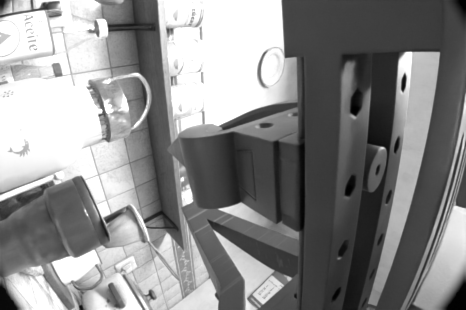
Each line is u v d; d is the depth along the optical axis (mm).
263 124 56
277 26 1091
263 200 51
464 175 104
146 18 582
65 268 467
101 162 725
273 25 1069
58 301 413
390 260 1302
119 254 909
